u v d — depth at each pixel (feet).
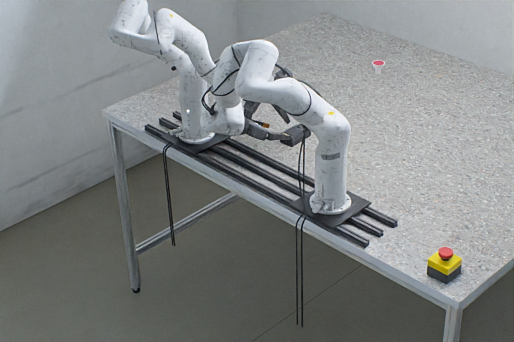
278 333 11.672
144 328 11.828
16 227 13.857
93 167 14.642
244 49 8.082
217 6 15.267
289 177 9.493
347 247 8.539
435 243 8.448
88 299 12.359
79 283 12.659
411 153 9.832
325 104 8.511
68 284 12.647
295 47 12.265
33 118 13.424
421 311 11.951
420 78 11.362
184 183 14.774
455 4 12.182
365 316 11.900
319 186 8.677
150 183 14.804
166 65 14.942
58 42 13.229
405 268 8.146
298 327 11.758
